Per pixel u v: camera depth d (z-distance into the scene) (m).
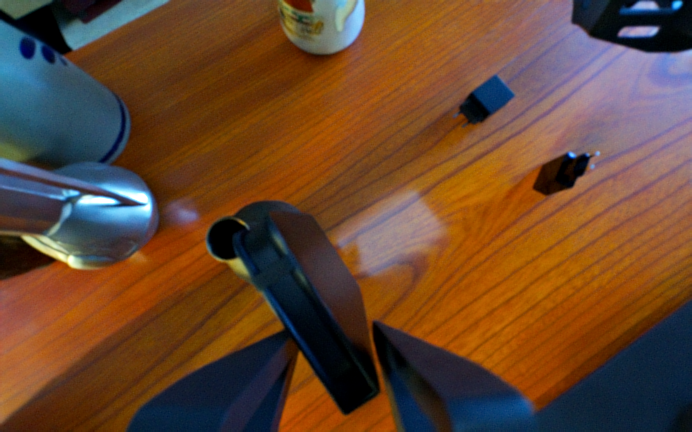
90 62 0.423
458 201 0.389
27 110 0.286
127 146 0.403
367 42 0.427
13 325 0.366
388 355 0.108
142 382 0.355
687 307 0.331
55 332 0.364
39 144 0.312
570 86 0.414
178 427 0.057
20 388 0.354
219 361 0.085
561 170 0.349
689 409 0.313
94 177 0.300
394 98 0.412
